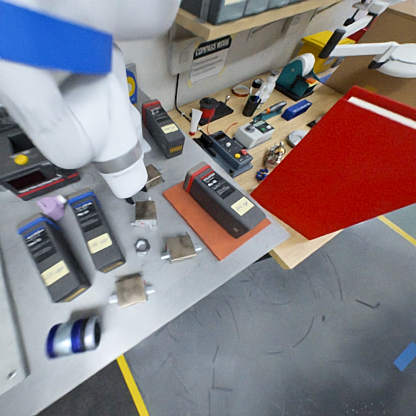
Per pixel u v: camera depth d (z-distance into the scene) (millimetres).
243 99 775
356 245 1258
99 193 393
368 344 1001
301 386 925
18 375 245
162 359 981
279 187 450
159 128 404
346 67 735
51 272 262
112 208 376
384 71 554
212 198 311
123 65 294
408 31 584
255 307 1090
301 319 1059
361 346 998
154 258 328
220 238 334
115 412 886
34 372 256
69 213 372
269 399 904
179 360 978
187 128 695
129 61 528
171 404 899
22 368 250
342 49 510
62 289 253
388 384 925
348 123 286
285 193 448
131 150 219
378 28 629
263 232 348
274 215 519
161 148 437
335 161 331
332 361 969
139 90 570
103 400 905
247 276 1172
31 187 356
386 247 1249
